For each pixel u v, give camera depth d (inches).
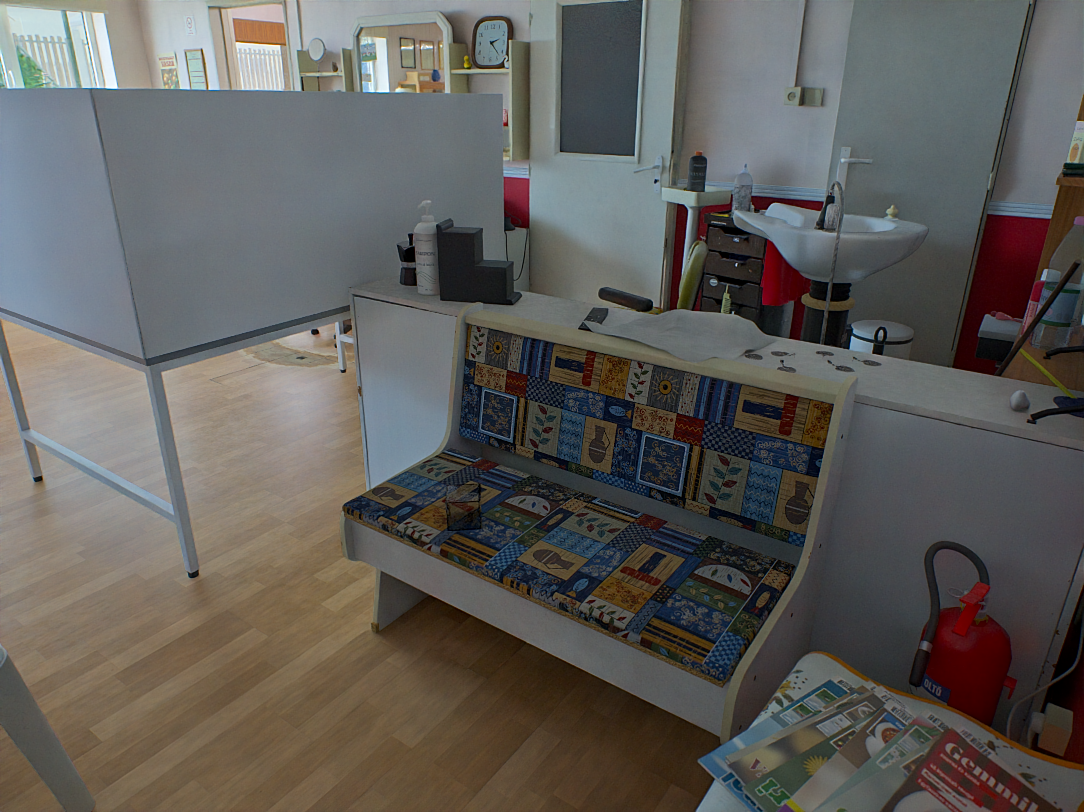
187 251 79.24
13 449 121.90
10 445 123.29
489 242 120.35
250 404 140.48
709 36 144.67
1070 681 62.08
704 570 61.51
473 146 112.15
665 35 146.09
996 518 58.82
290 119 85.79
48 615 83.02
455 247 86.67
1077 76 115.15
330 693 72.48
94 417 134.28
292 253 90.09
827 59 134.00
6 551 94.61
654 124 152.98
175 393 145.42
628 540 65.49
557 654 61.86
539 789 62.56
